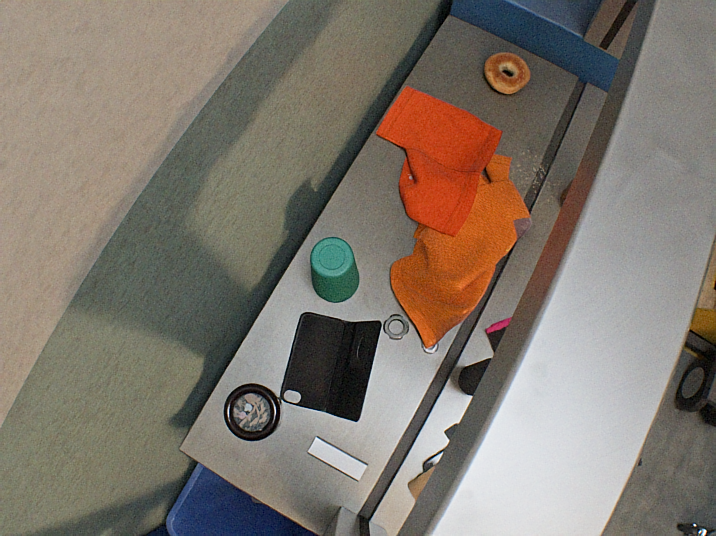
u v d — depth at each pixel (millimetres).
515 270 825
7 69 228
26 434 399
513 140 891
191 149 453
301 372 780
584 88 925
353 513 714
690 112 262
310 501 730
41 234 319
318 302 813
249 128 539
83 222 358
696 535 1295
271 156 634
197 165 478
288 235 875
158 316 558
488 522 206
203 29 373
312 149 764
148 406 652
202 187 509
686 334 228
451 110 901
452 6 948
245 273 766
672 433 1473
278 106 577
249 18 423
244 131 532
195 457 747
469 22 963
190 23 354
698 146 256
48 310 363
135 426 640
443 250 820
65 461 491
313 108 681
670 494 1417
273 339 797
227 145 513
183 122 418
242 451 750
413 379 779
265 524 1295
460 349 803
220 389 776
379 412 766
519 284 819
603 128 289
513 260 830
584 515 205
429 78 927
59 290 366
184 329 648
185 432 872
